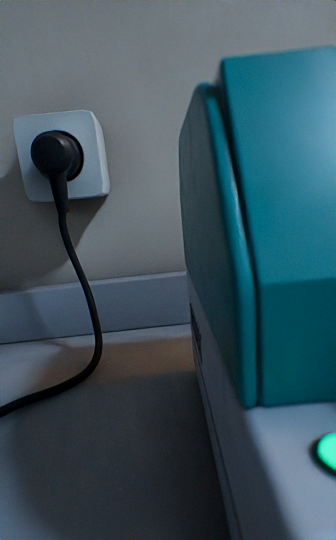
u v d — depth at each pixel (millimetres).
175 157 309
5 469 168
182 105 297
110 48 283
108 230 323
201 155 94
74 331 326
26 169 264
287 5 281
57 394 230
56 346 309
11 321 320
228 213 71
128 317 325
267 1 280
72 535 131
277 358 70
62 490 153
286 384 71
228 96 77
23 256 326
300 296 66
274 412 72
